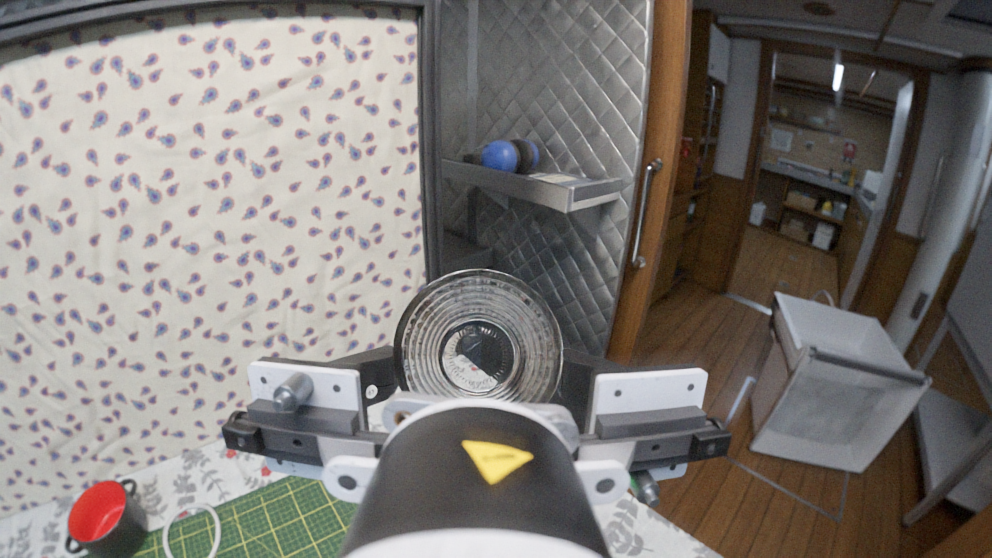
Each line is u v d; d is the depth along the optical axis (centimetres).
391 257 65.2
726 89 214.4
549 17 69.5
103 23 22.7
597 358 16.8
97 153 28.3
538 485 5.8
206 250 43.0
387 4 45.9
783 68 267.6
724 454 10.3
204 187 40.1
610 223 75.5
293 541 38.3
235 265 46.7
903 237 143.1
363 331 66.5
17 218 22.3
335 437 10.3
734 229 241.8
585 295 86.5
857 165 332.1
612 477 8.9
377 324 68.1
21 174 21.5
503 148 74.0
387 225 62.3
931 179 120.0
